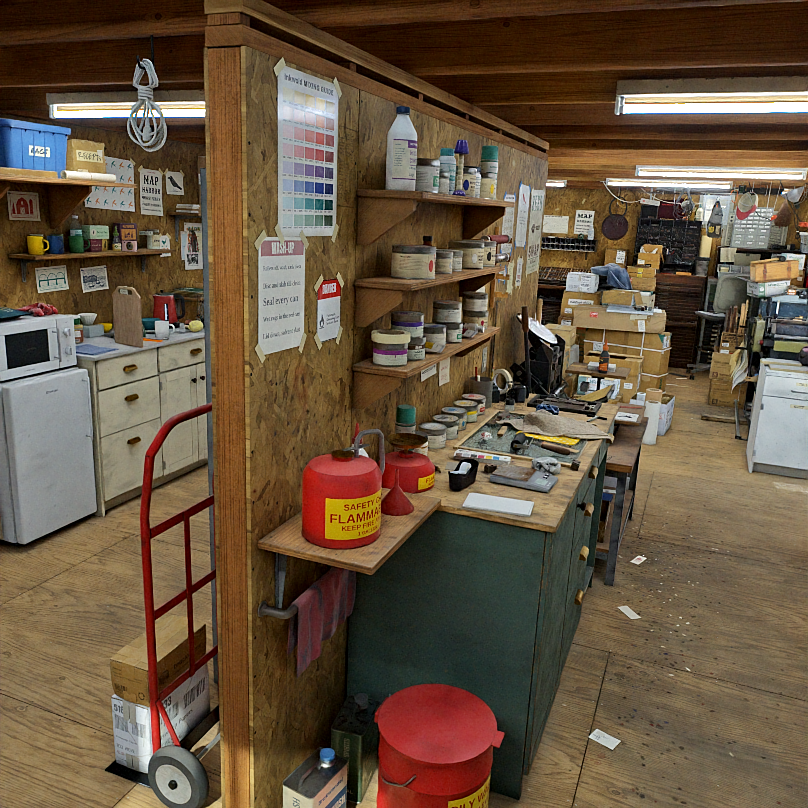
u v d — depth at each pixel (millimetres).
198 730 2389
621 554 3874
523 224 3756
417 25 2177
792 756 2445
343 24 1661
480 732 1890
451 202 2311
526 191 3721
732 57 1893
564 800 2219
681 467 5298
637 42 1968
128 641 2923
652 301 7511
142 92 1848
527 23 2061
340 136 1856
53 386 3635
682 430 6248
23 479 3543
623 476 3396
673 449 5712
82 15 1893
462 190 2367
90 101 3353
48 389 3609
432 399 2796
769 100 2412
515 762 2187
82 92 3361
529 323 3777
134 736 2220
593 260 9561
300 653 1849
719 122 3001
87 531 3872
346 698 2395
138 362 4132
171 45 2503
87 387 3793
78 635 2949
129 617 3092
